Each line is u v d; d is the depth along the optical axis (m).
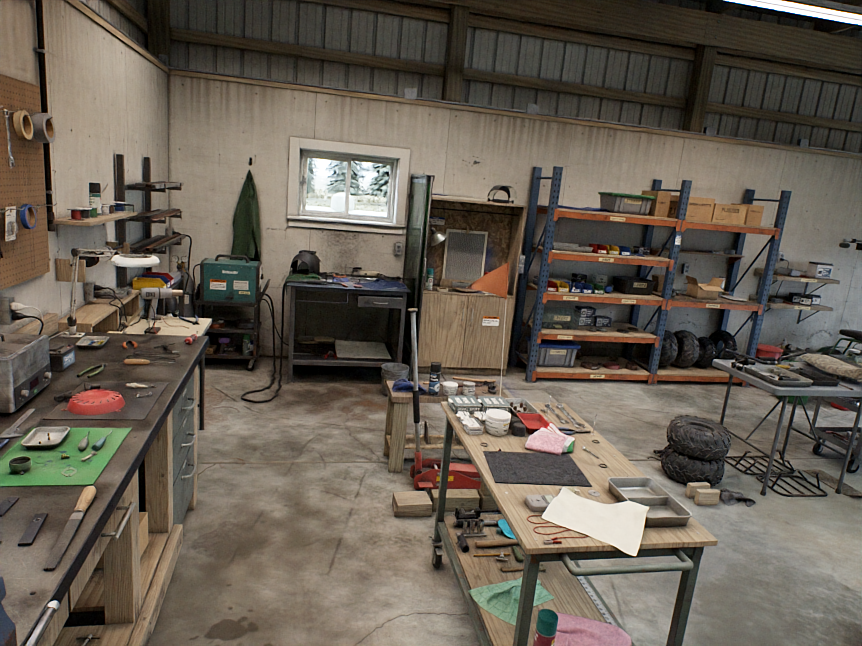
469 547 2.551
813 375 3.927
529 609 1.704
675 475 3.860
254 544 2.833
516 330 6.049
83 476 1.581
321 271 5.602
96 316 3.054
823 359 4.032
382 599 2.543
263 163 5.274
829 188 6.474
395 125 5.420
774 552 3.177
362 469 3.663
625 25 5.591
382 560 2.804
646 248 5.903
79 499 1.437
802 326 6.838
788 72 6.220
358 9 5.305
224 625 2.317
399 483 3.535
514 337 6.063
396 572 2.727
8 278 2.369
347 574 2.682
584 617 2.186
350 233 5.571
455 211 5.579
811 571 3.037
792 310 6.758
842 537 3.394
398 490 3.453
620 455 2.277
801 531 3.417
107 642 1.874
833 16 4.559
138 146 4.196
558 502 1.835
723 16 5.758
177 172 5.154
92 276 3.390
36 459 1.645
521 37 5.643
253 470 3.527
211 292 5.034
